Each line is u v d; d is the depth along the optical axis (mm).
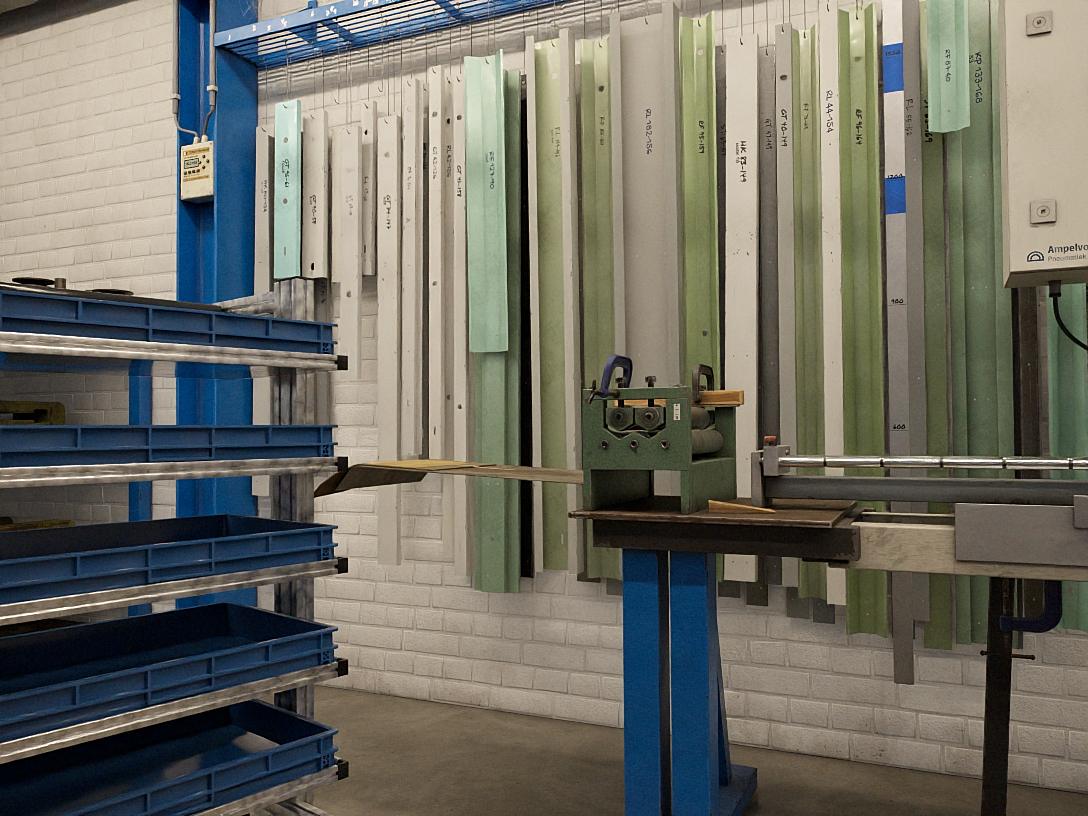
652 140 2476
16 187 3857
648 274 2483
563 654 2736
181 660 1384
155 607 3461
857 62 2333
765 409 2449
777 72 2356
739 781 2099
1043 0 1610
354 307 2945
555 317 2601
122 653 1686
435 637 2930
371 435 3052
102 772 1576
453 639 2901
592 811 2080
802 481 1717
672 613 1692
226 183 3133
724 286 2526
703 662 1665
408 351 2929
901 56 2123
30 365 1444
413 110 2868
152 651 1699
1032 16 1614
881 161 2381
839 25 2321
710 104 2480
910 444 2245
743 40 2426
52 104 3770
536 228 2570
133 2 3576
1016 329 2216
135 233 3545
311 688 1744
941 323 2289
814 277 2375
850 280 2329
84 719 1283
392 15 2877
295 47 3114
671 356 2399
